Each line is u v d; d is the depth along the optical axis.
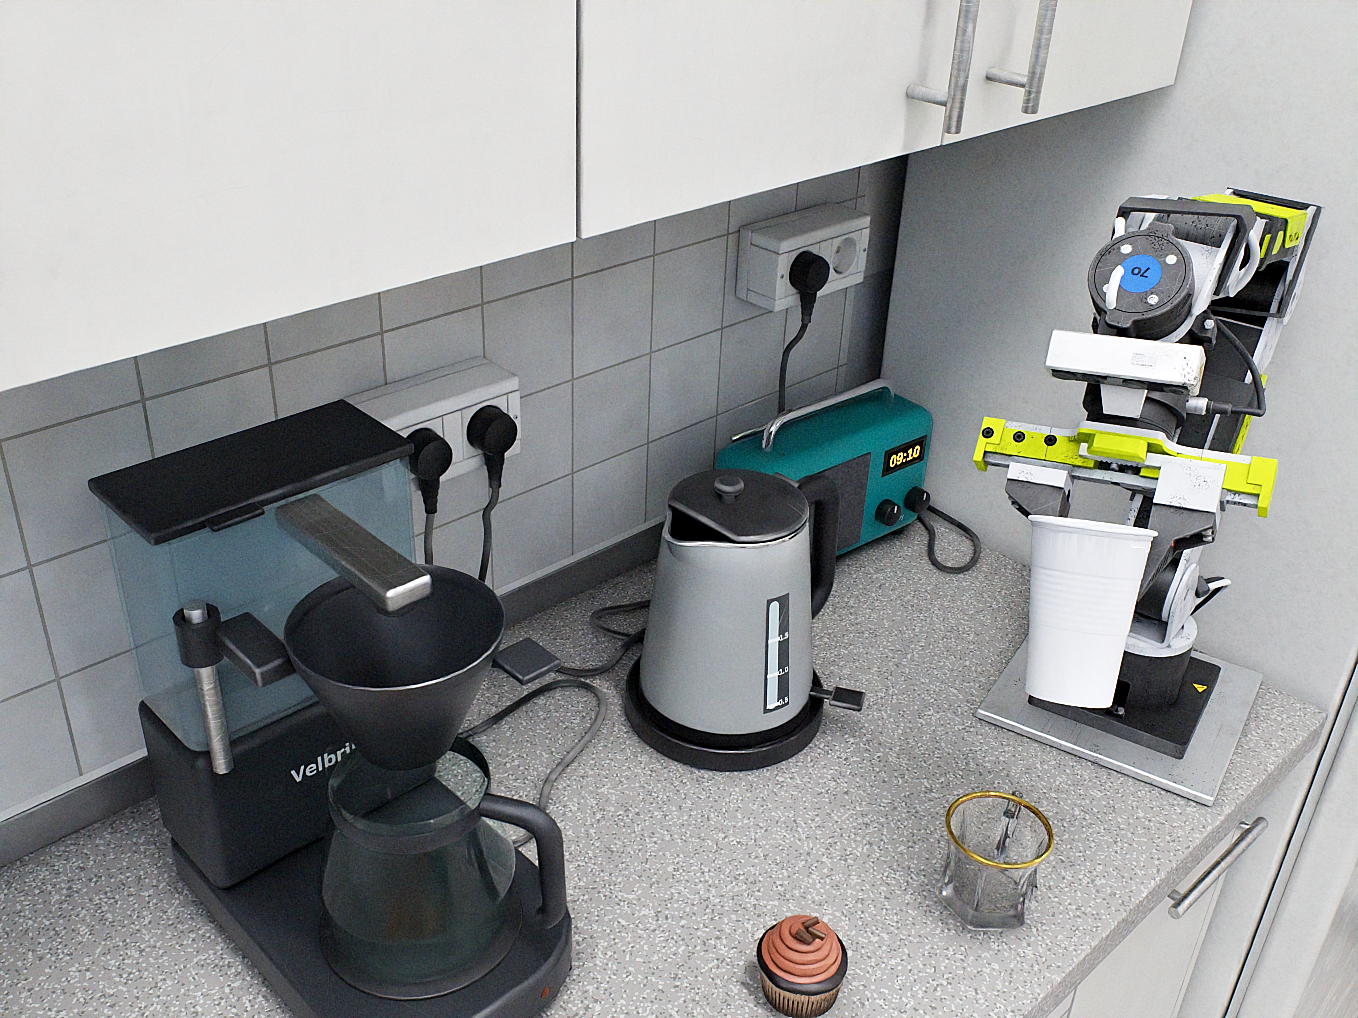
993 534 1.498
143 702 0.936
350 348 1.061
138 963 0.949
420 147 0.653
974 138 1.347
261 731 0.915
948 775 1.156
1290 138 1.124
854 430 1.376
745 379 1.433
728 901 1.021
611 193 0.752
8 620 0.949
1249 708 1.239
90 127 0.540
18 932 0.968
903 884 1.044
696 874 1.044
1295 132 1.120
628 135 0.744
